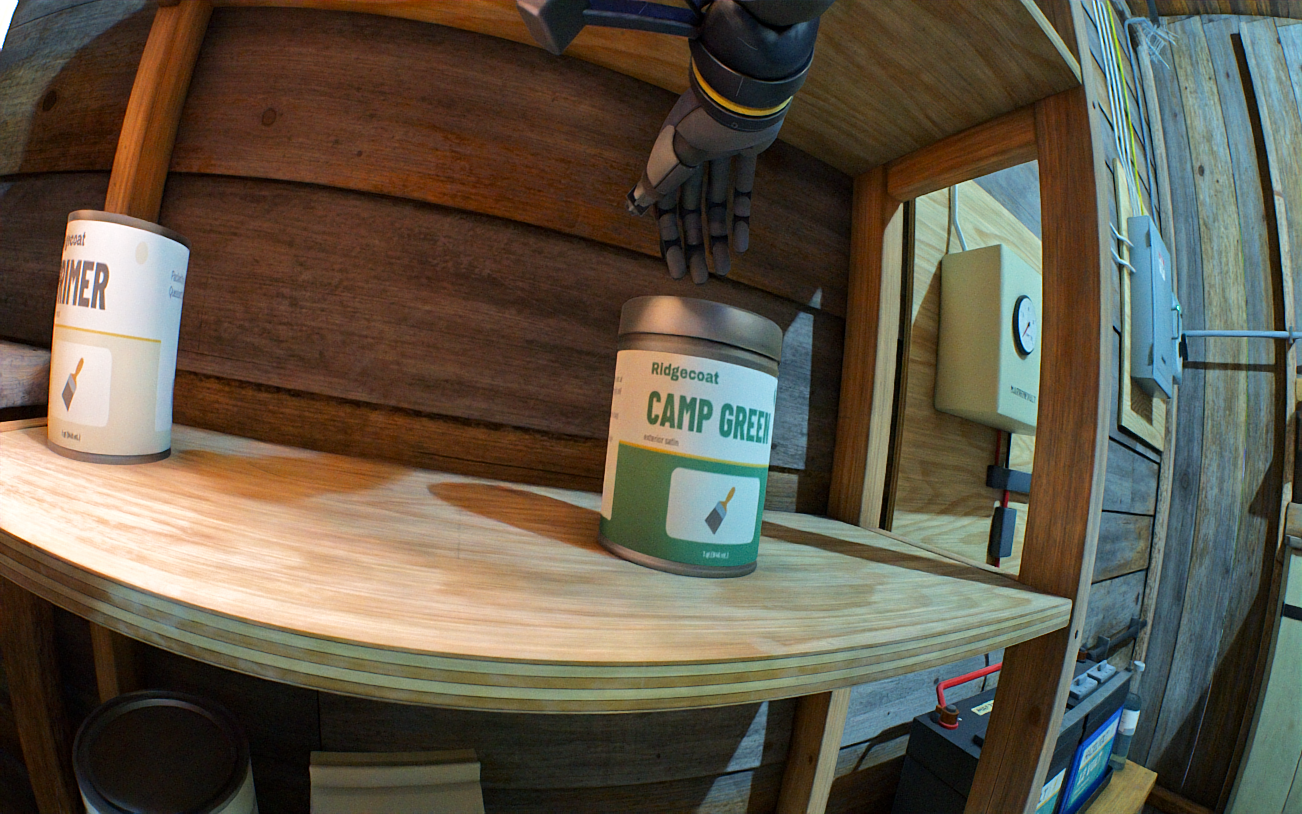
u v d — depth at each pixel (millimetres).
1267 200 800
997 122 410
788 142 586
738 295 585
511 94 478
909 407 664
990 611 276
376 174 433
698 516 288
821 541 453
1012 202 789
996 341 577
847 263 635
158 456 237
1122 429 1071
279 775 416
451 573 220
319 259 422
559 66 494
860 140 538
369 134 428
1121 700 665
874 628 237
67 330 166
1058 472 340
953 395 644
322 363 426
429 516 305
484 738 497
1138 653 1273
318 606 152
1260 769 500
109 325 188
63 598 94
